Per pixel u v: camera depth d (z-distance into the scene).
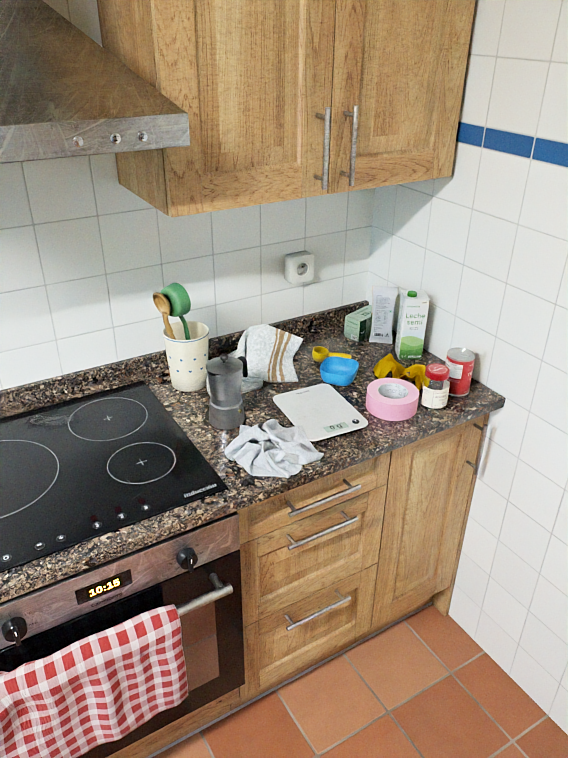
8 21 1.033
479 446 1.748
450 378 1.687
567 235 1.418
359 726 1.843
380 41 1.364
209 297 1.811
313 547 1.618
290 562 1.595
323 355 1.831
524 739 1.817
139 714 1.363
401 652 2.056
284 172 1.382
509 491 1.781
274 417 1.606
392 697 1.922
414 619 2.167
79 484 1.365
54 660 1.186
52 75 1.011
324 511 1.574
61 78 1.014
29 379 1.639
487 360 1.725
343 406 1.620
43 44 1.035
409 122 1.498
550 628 1.779
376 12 1.333
